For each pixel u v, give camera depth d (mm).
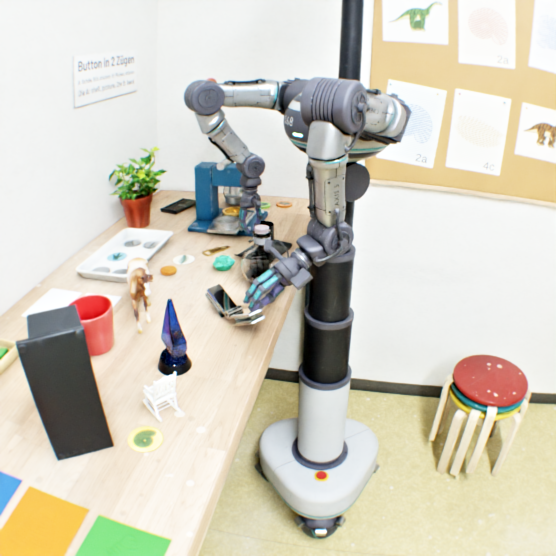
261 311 1025
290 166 1820
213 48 1644
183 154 1856
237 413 810
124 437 731
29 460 648
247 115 1751
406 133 1683
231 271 1287
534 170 1659
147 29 1553
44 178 1156
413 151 1709
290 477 1448
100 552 521
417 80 1588
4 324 990
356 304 2045
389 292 1997
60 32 1065
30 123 1046
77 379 628
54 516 557
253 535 1499
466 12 1438
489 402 1562
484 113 1598
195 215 1660
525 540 1443
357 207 1855
